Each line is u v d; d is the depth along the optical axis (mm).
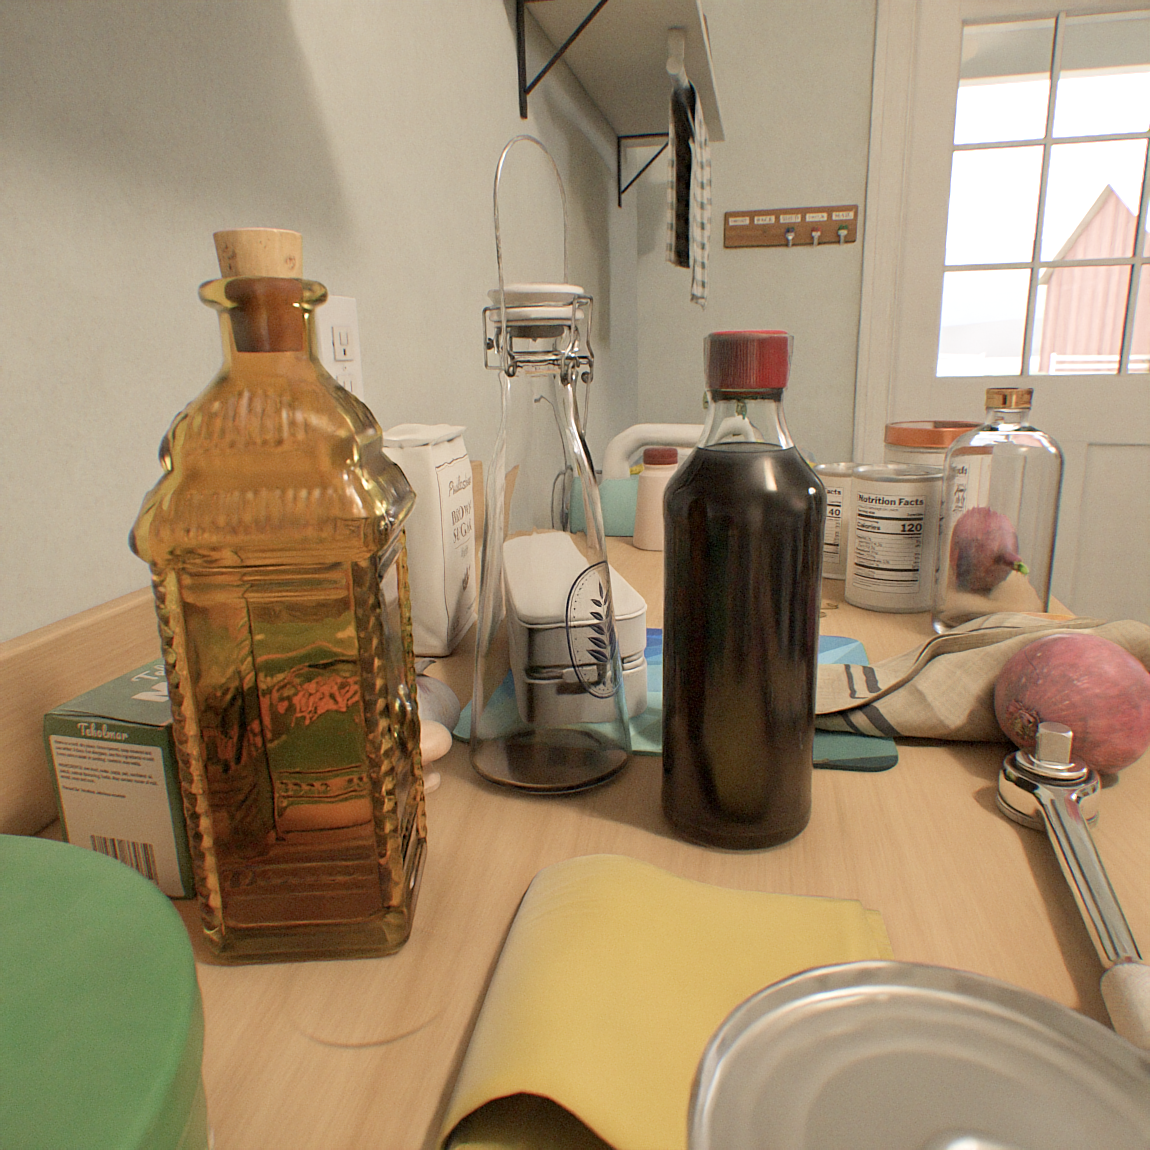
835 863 376
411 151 867
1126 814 409
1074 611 2477
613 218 1995
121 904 214
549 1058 238
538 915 314
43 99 428
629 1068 252
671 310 2389
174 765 345
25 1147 148
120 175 481
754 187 2271
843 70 2164
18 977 188
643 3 1235
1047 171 2224
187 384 542
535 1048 241
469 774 463
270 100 622
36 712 411
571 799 435
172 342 527
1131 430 2323
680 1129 240
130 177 488
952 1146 121
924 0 2181
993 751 475
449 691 488
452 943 331
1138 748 417
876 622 698
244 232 281
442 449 628
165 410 522
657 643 651
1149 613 2429
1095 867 334
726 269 2334
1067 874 340
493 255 1135
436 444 619
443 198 956
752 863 377
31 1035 172
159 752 344
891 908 345
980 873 367
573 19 1289
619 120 1866
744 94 2223
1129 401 2307
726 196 2290
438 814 424
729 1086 134
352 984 311
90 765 355
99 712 357
